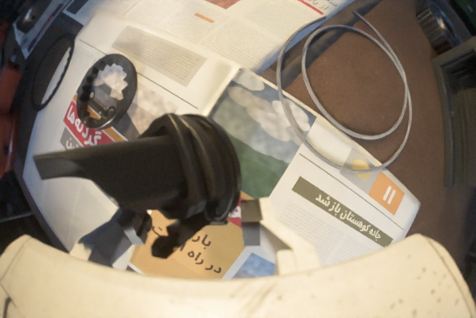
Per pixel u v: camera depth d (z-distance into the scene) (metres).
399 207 0.163
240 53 0.161
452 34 0.138
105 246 0.064
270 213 0.077
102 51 0.157
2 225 0.544
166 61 0.159
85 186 0.155
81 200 0.154
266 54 0.162
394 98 0.165
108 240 0.066
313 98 0.159
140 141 0.058
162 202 0.061
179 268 0.156
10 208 0.692
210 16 0.161
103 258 0.057
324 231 0.160
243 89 0.160
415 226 0.163
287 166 0.160
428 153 0.166
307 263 0.052
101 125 0.144
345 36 0.165
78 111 0.144
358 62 0.165
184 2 0.161
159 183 0.060
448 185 0.154
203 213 0.085
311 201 0.160
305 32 0.163
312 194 0.160
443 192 0.166
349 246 0.161
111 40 0.158
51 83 0.155
